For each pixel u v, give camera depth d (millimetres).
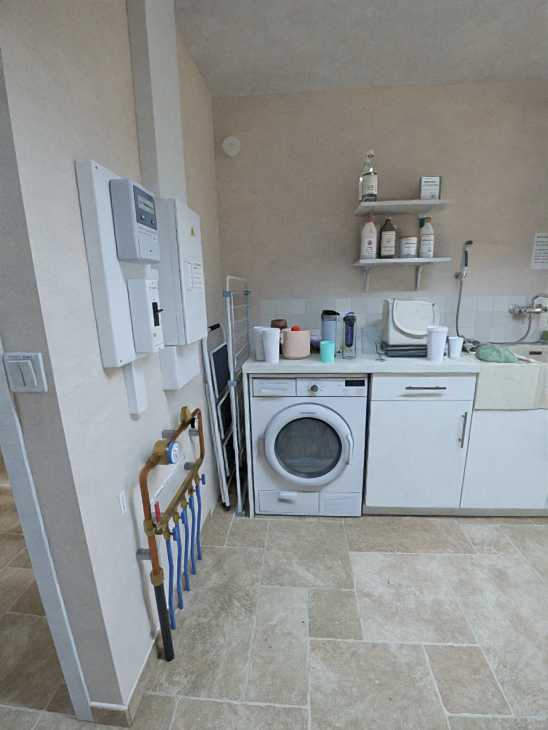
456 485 1627
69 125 694
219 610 1248
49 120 637
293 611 1239
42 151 621
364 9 1241
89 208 732
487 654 1058
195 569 1411
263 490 1746
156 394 1132
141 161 1009
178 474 1327
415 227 1908
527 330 1932
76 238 724
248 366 1545
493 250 1902
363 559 1476
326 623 1188
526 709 902
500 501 1630
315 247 1979
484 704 922
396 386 1532
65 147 684
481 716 895
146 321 876
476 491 1627
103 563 813
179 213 1060
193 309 1199
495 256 1909
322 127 1823
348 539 1600
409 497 1663
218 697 965
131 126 956
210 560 1491
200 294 1283
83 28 729
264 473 1718
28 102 584
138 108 974
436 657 1058
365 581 1361
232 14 1255
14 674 1020
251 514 1760
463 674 1003
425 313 1692
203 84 1670
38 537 749
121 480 904
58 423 682
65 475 711
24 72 572
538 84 1687
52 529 751
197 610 1249
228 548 1561
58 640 828
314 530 1669
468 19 1285
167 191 1081
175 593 1245
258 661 1065
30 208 596
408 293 1999
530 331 1988
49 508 737
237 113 1840
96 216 735
